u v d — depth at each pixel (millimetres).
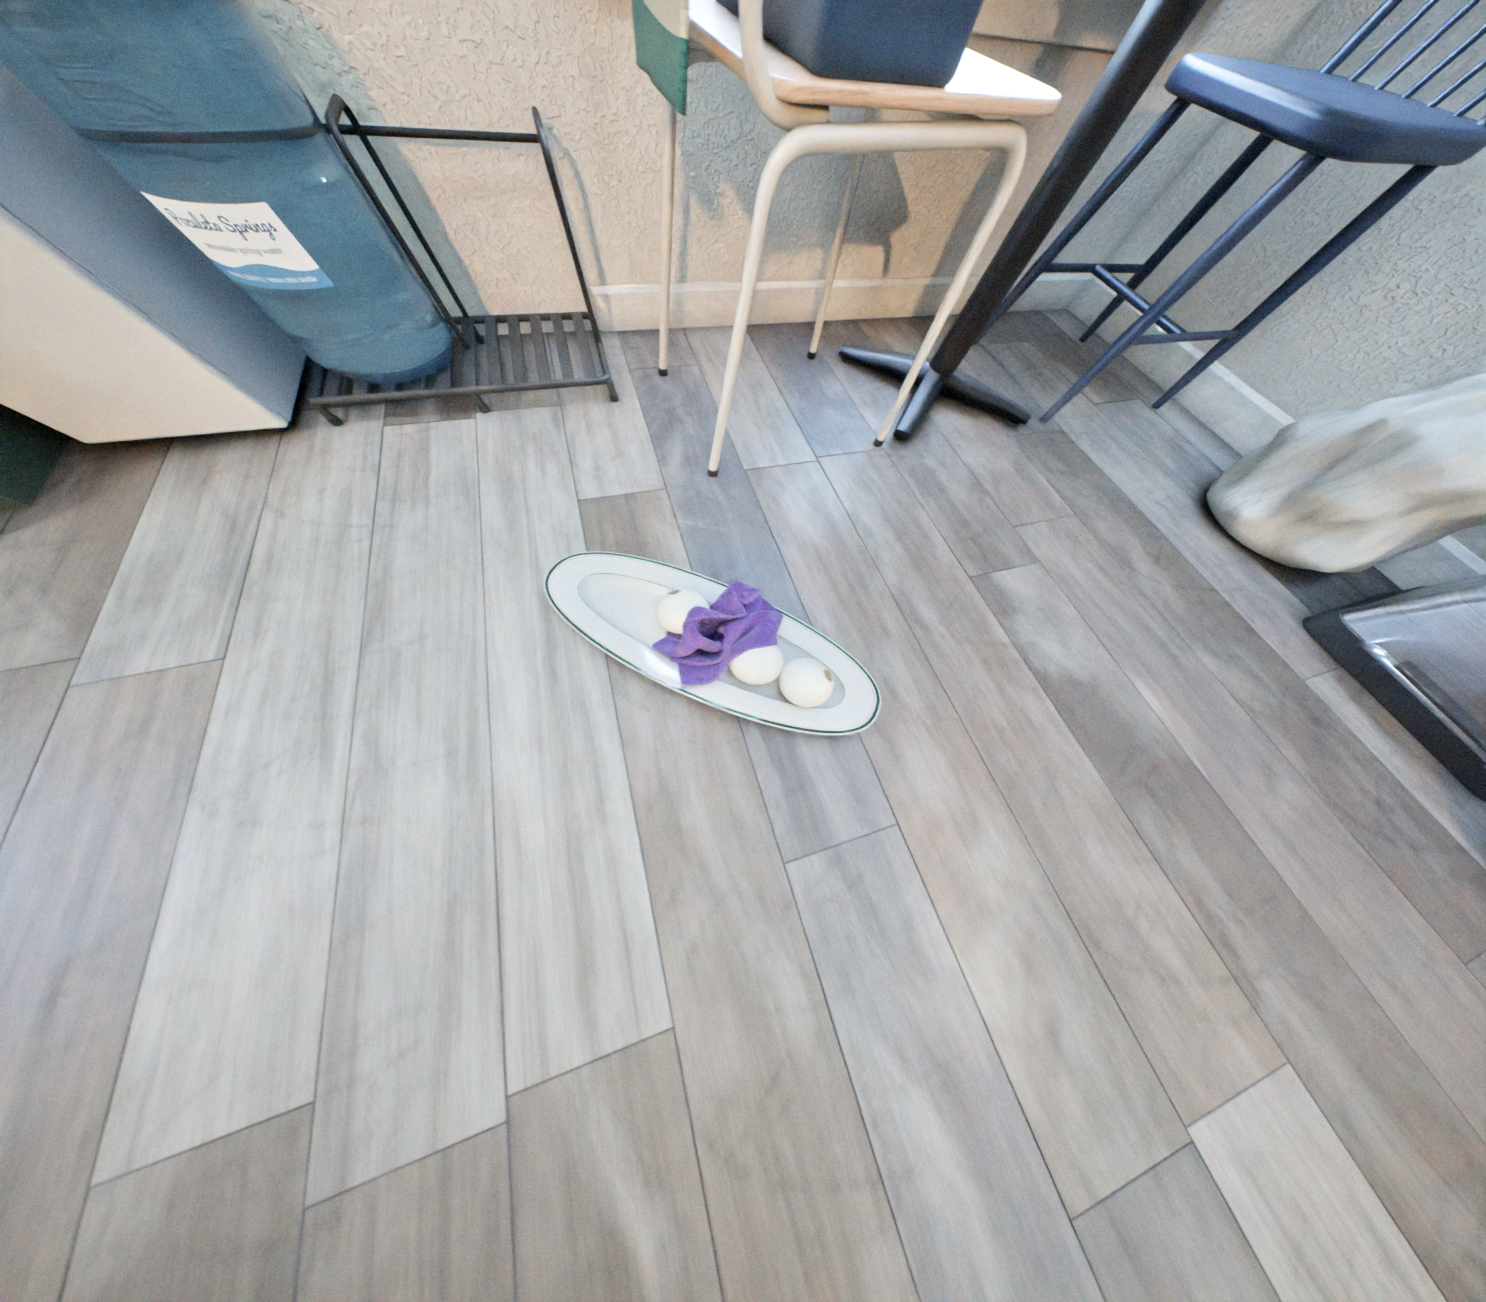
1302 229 736
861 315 981
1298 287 680
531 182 624
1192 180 848
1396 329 675
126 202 481
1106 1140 362
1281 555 689
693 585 553
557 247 709
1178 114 602
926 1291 313
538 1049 354
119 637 478
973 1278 319
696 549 620
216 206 419
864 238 823
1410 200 636
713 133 624
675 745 483
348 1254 296
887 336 964
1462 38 571
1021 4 572
